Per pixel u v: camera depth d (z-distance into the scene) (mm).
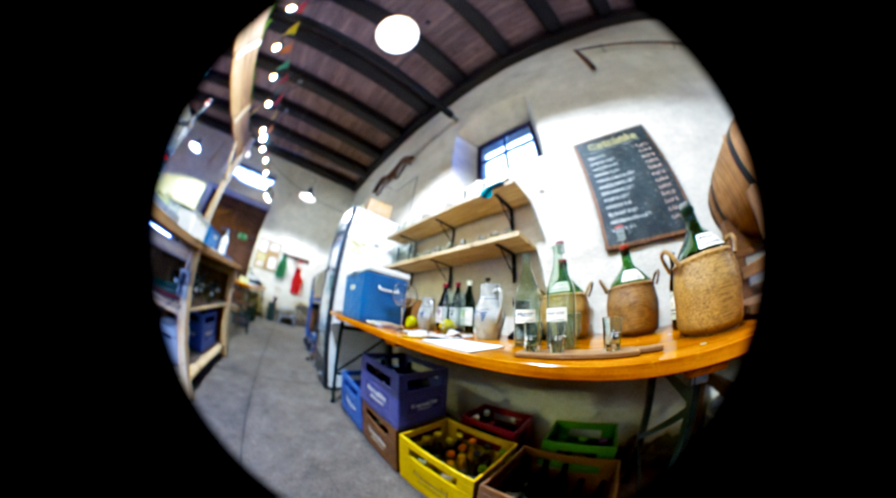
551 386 740
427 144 2706
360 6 981
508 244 1001
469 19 1391
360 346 1540
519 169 1318
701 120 344
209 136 1711
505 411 766
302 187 4337
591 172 897
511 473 383
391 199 2889
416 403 674
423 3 1189
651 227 610
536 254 1052
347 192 5482
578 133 1032
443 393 800
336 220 5091
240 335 1383
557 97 1233
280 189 3800
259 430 332
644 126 679
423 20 1483
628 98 759
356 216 1785
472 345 512
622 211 734
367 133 3730
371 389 759
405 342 558
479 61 2199
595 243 828
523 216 1186
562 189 1040
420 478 391
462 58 2165
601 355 255
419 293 1671
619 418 443
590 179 894
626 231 702
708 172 372
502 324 736
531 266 1052
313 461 349
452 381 1143
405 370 1053
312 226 4485
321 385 1210
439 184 2007
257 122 2392
